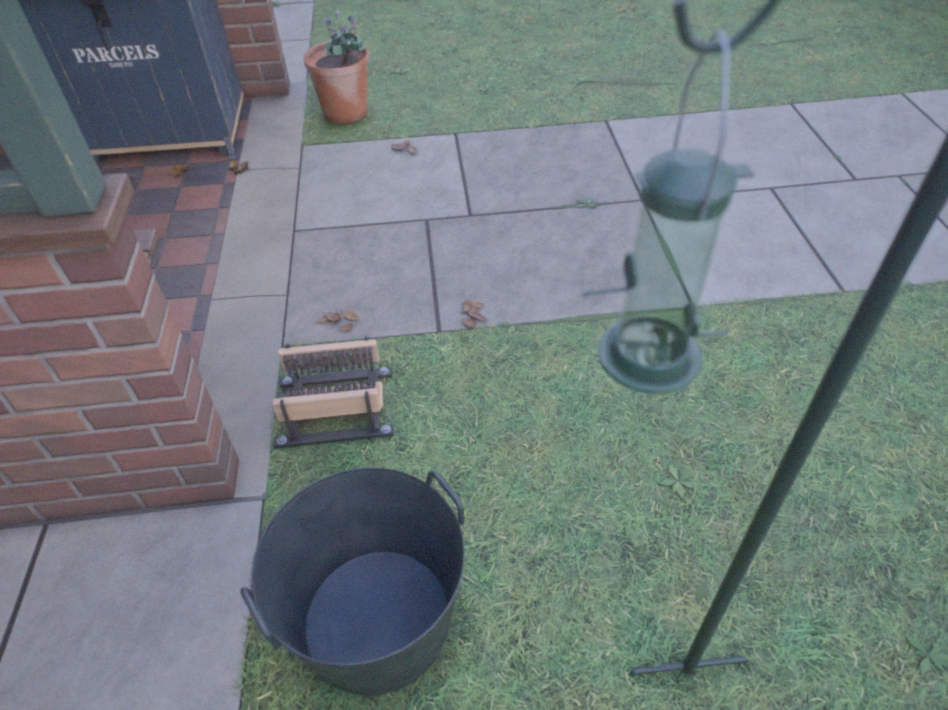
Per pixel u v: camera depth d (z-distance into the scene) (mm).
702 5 3579
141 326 1277
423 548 1526
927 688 1374
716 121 2819
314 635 1464
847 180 2526
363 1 3740
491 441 1789
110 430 1469
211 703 1386
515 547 1589
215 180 2611
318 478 1728
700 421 1815
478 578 1542
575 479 1706
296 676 1415
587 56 3240
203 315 2120
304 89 3092
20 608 1530
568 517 1637
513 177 2594
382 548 1577
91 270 1179
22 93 979
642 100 2952
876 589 1506
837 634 1444
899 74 3025
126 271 1212
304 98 3038
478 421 1834
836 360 758
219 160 2704
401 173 2633
